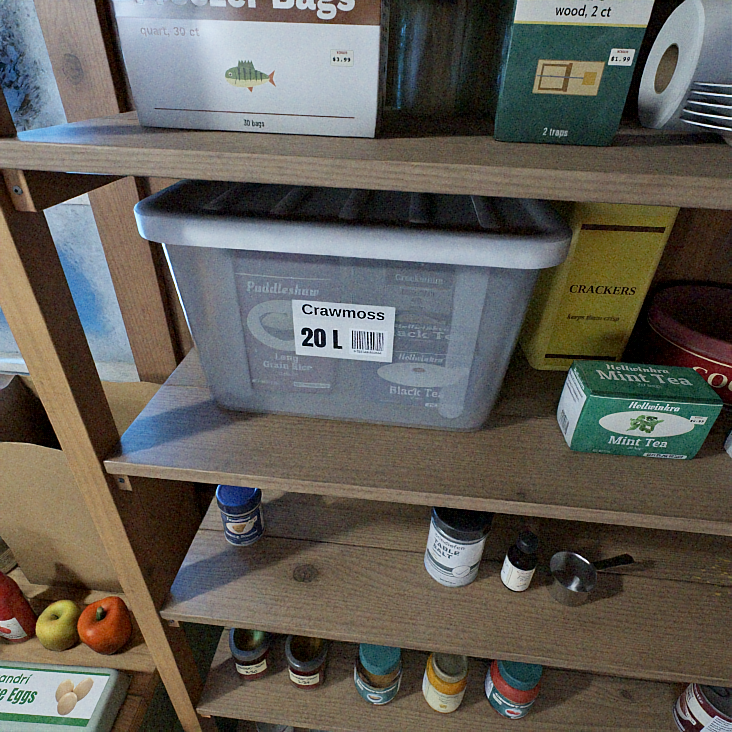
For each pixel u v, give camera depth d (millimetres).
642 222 536
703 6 435
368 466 488
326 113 369
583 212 533
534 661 610
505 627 634
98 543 859
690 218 689
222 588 667
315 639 810
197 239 411
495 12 583
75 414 447
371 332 466
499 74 617
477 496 460
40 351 410
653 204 299
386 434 531
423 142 370
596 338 619
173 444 506
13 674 755
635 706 825
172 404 563
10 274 371
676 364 606
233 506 675
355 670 803
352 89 358
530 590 680
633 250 554
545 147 368
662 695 841
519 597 670
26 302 384
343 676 850
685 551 742
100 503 517
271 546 727
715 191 292
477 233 393
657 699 835
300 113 371
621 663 600
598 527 776
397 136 393
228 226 402
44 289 389
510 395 601
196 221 402
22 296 381
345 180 310
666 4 562
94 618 824
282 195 494
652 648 617
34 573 933
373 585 678
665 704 829
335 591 669
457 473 484
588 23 337
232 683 835
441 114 563
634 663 601
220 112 376
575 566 693
